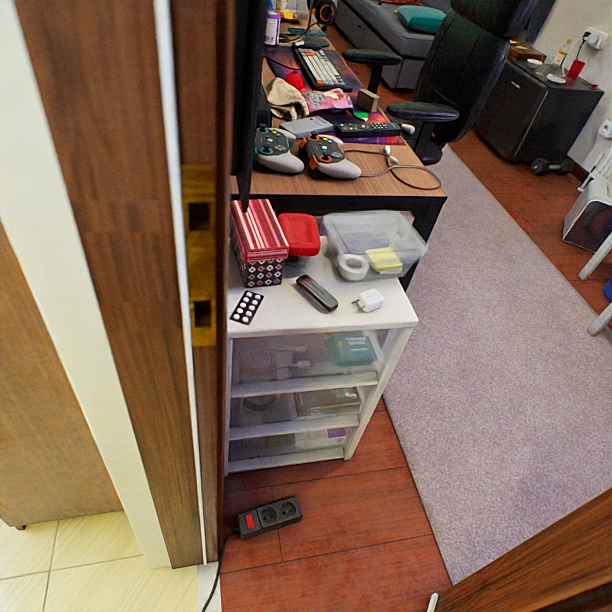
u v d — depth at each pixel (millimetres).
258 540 1122
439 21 3306
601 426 1513
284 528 1150
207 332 456
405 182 1055
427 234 1121
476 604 841
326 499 1217
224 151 334
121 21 249
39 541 1056
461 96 1686
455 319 1786
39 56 254
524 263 2130
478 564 1148
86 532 1082
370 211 1120
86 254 359
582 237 2276
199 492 743
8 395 691
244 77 691
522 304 1912
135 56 263
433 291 1890
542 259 2176
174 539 901
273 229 841
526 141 2784
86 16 244
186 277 397
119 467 649
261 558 1094
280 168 992
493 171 2810
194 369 499
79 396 507
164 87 275
